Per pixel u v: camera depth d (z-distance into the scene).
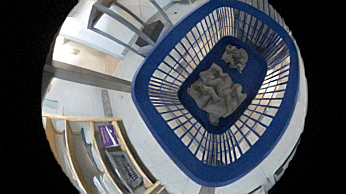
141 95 0.227
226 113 0.279
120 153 0.666
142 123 0.828
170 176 0.588
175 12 0.819
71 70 0.087
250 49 0.243
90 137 0.526
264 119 0.314
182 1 0.851
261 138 0.086
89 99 0.952
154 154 0.710
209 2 0.135
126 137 0.975
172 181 0.565
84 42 0.519
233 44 0.313
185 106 0.382
